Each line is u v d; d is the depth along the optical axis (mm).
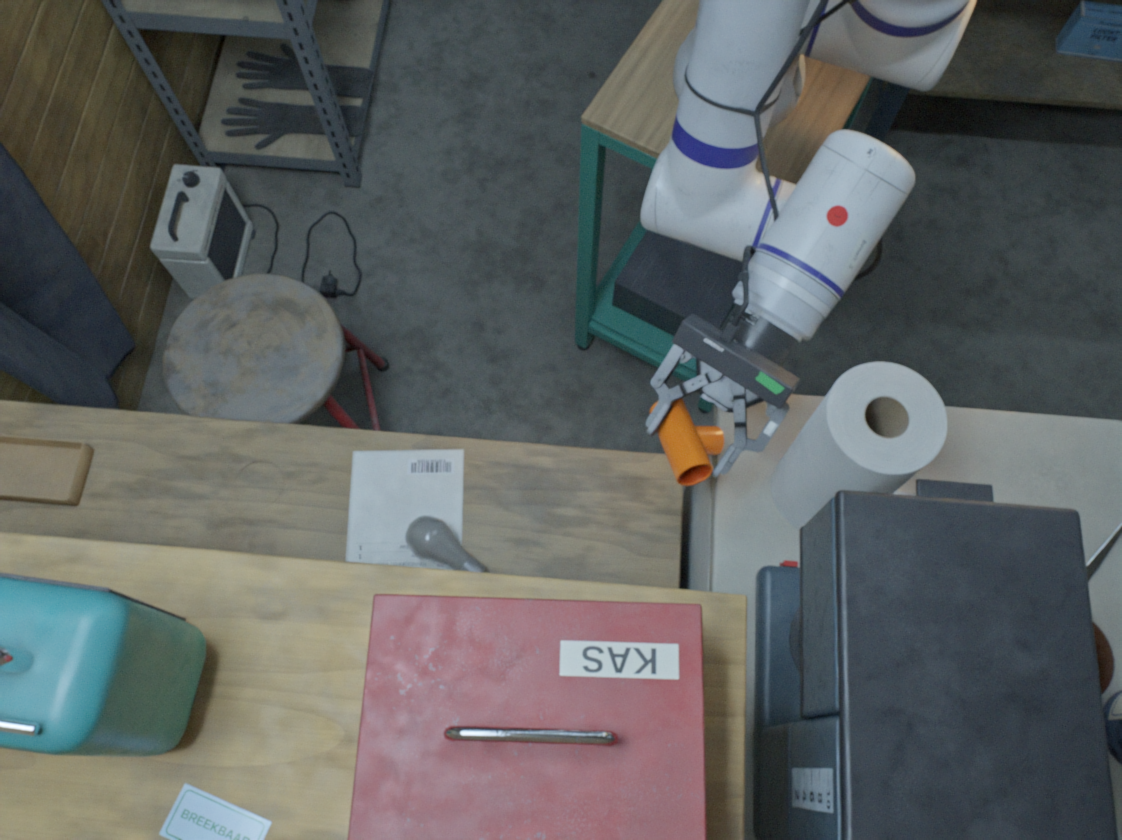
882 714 632
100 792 576
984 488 697
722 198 975
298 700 597
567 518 1159
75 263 1604
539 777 503
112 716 471
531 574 1133
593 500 1167
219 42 2280
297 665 605
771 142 1332
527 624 532
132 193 1921
